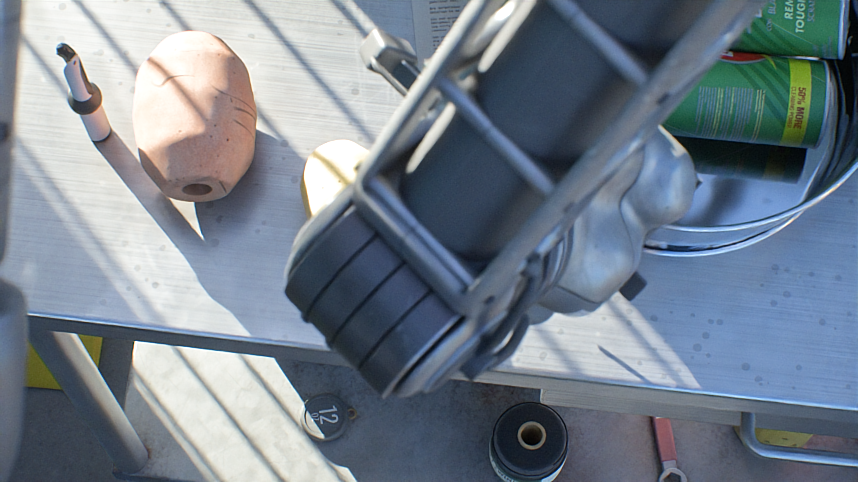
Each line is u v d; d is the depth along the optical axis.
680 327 1.197
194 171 1.158
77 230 1.218
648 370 1.184
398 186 0.652
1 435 0.467
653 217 0.838
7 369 0.461
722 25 0.512
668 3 0.529
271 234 1.219
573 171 0.570
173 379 1.849
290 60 1.272
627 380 1.182
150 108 1.167
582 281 0.815
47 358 1.413
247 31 1.281
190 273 1.207
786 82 1.193
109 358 2.098
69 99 1.188
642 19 0.536
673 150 0.835
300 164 1.240
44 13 1.285
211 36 1.201
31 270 1.206
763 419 1.319
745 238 1.204
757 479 1.815
